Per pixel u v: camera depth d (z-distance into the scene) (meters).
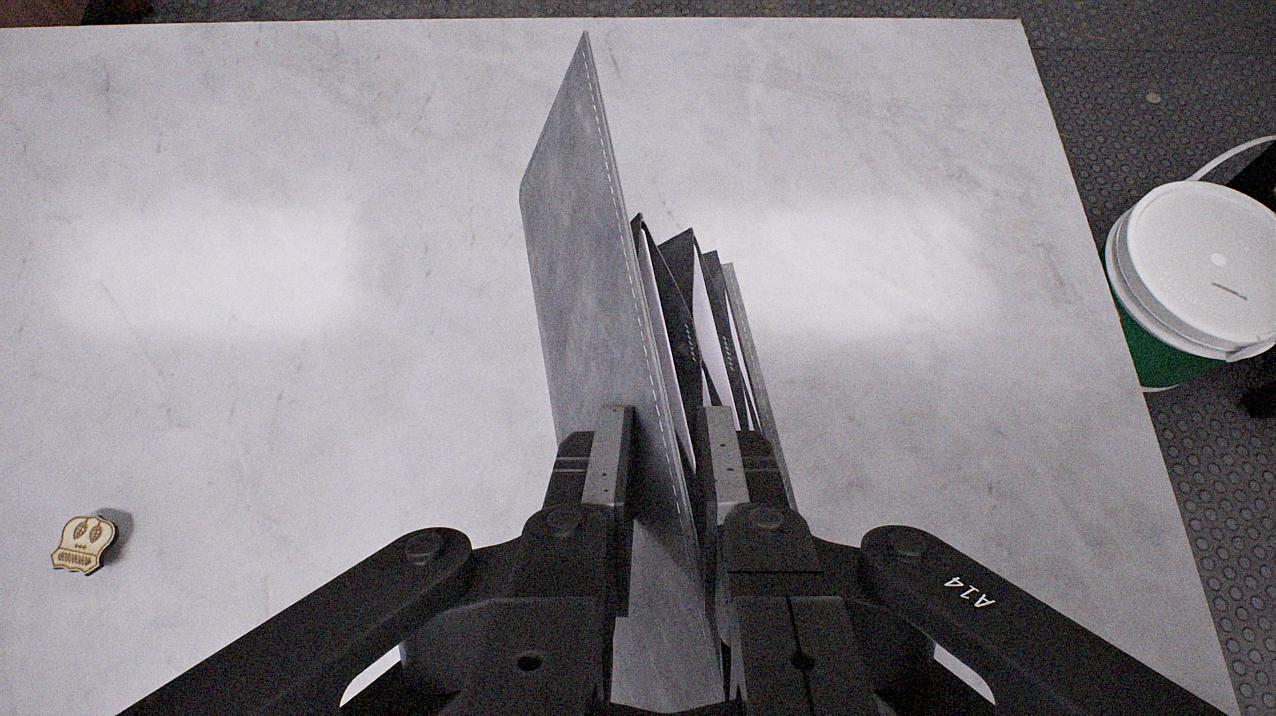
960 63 0.492
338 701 0.079
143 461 0.366
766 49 0.495
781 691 0.067
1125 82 1.448
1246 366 1.180
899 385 0.390
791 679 0.068
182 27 0.499
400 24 0.501
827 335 0.402
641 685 0.141
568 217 0.171
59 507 0.356
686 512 0.122
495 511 0.358
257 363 0.390
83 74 0.479
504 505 0.360
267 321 0.401
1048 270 0.422
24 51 0.488
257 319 0.402
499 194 0.440
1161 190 1.049
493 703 0.066
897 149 0.459
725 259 0.422
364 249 0.422
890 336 0.402
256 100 0.470
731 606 0.086
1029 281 0.419
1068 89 1.436
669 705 0.130
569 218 0.170
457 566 0.092
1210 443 1.122
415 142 0.457
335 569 0.345
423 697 0.096
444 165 0.449
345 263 0.418
